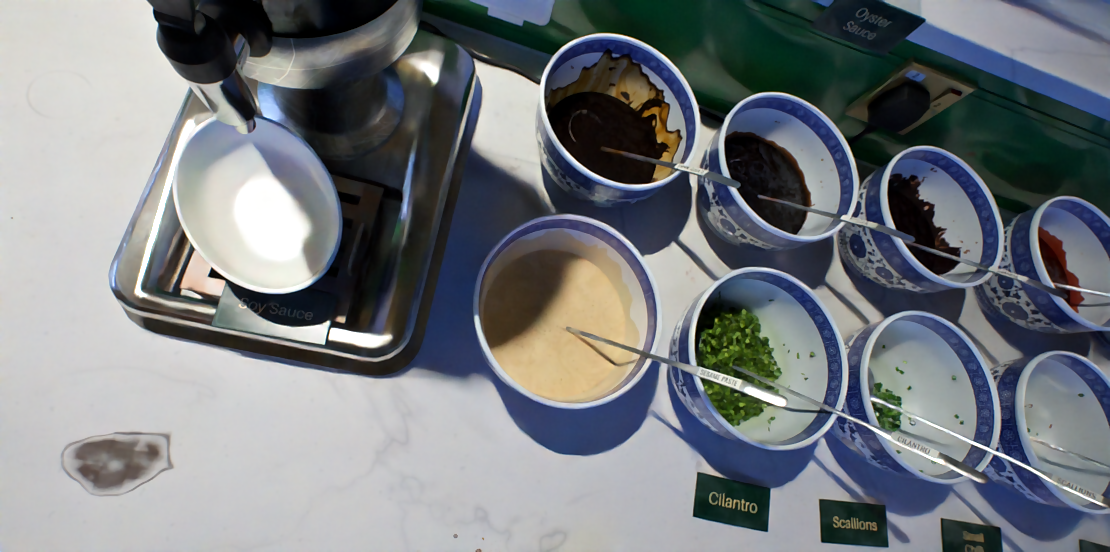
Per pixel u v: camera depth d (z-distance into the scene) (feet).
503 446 1.543
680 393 1.534
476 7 1.772
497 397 1.574
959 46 1.559
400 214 1.485
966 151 2.033
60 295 1.352
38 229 1.376
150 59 1.559
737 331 1.746
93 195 1.429
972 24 1.553
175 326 1.392
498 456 1.532
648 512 1.605
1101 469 1.805
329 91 1.286
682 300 1.820
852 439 1.626
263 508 1.350
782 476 1.751
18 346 1.303
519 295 1.524
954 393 1.764
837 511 1.760
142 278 1.279
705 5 1.610
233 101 0.898
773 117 1.829
